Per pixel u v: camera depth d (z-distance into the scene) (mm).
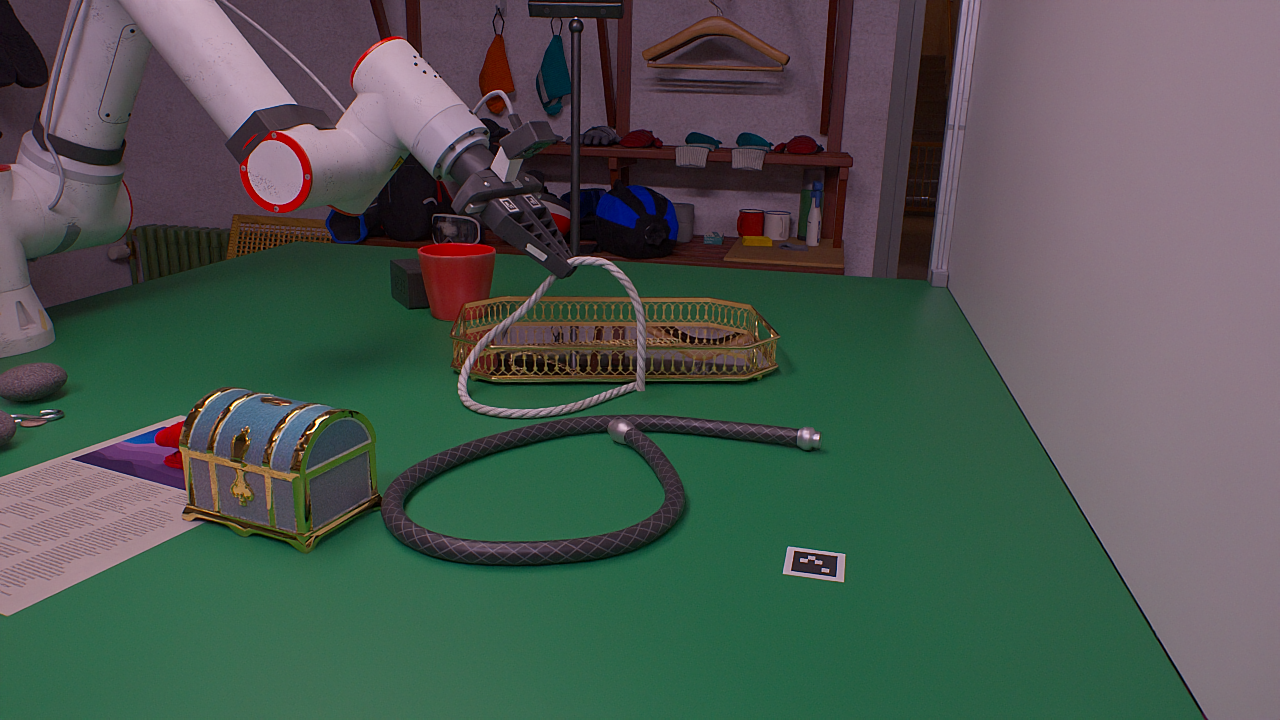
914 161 10800
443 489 751
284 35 3244
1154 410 606
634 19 2986
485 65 3027
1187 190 582
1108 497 682
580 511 718
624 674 519
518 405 955
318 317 1292
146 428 863
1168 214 611
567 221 2724
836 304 1466
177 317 1270
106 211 1196
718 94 2998
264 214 3456
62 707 478
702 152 2741
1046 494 774
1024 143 1082
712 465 815
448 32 3122
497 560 626
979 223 1349
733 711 490
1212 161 548
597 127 2897
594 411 944
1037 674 529
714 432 874
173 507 705
